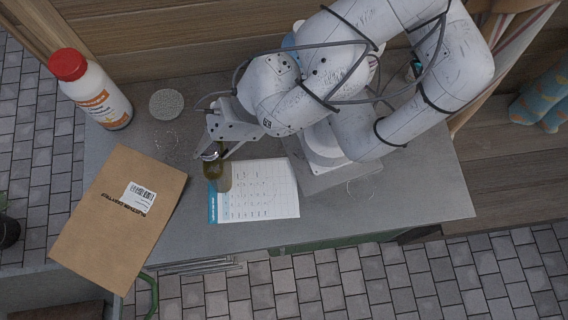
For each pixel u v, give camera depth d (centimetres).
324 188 87.0
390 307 160.5
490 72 47.0
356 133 60.9
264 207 86.7
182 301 162.3
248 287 163.9
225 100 59.8
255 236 84.5
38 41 79.7
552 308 159.8
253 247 83.7
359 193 87.6
